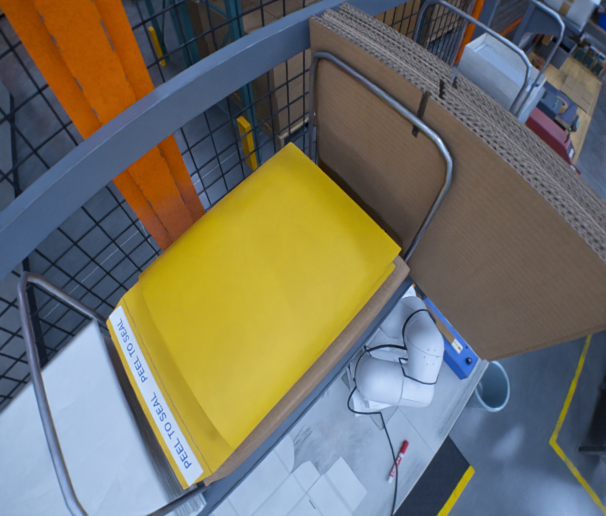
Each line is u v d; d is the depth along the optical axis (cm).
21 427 27.7
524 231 22.8
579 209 19.1
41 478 25.5
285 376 27.4
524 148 21.7
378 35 28.9
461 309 39.4
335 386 99.1
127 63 30.7
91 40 25.1
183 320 27.9
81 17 23.0
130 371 28.6
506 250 26.0
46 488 25.1
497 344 35.7
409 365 55.2
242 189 35.9
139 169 39.7
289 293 29.1
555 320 24.3
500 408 147.8
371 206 45.9
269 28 31.2
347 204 35.3
